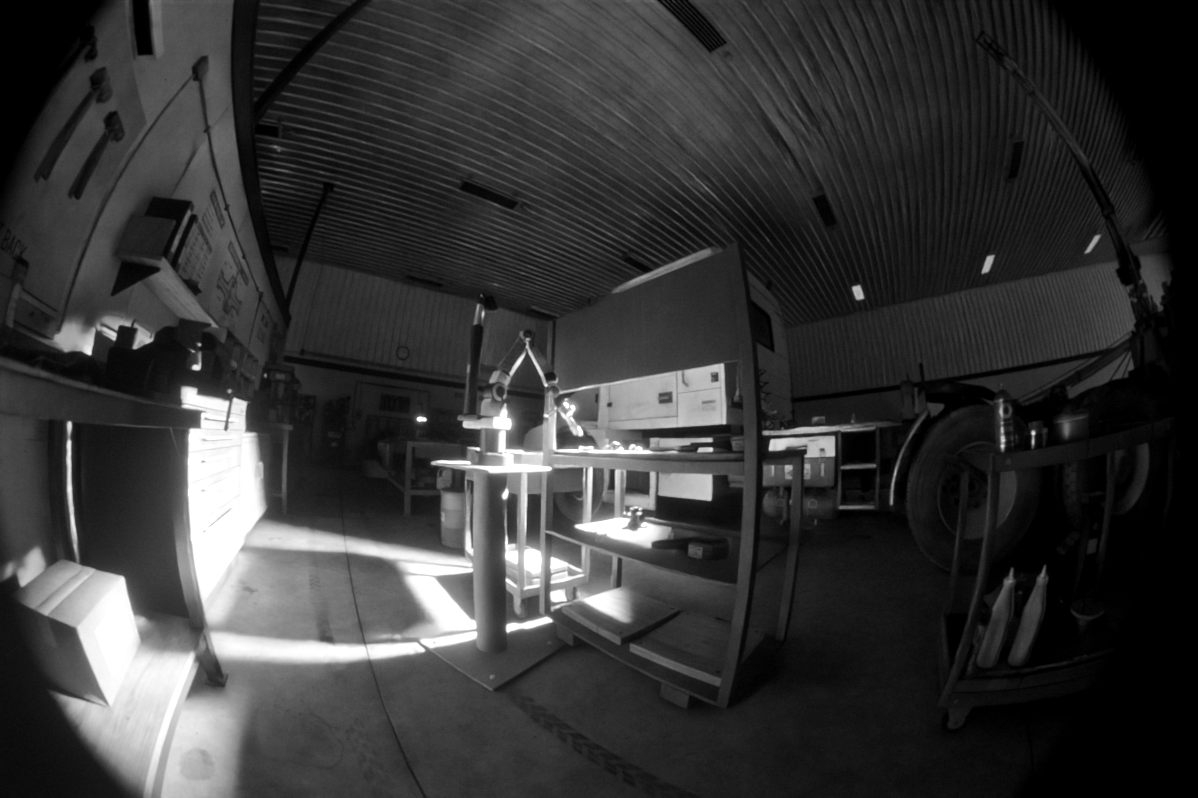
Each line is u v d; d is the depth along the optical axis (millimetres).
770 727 591
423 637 1154
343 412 7506
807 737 493
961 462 492
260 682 506
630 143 4744
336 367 8086
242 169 1327
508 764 531
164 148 474
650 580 2041
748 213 6162
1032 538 806
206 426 883
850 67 2341
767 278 8782
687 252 7979
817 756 403
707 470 927
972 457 552
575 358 1509
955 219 4128
